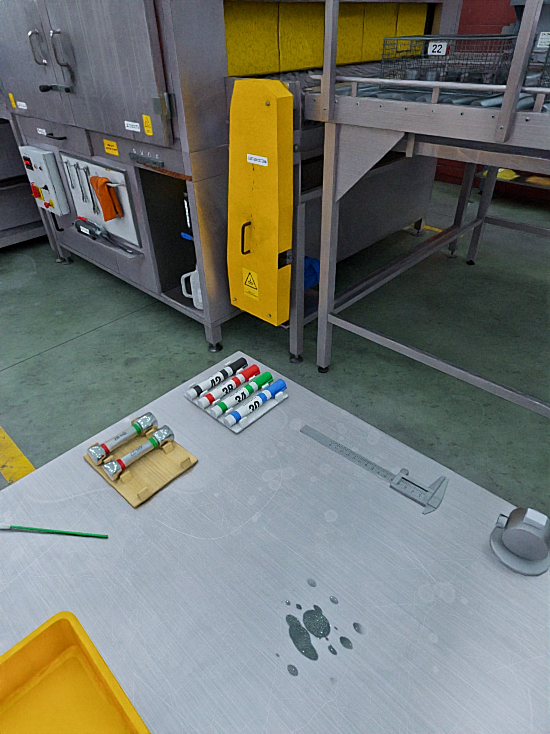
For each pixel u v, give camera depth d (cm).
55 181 276.3
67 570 54.1
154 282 254.7
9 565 54.8
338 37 227.1
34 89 239.7
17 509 61.2
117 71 184.4
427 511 59.2
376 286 231.2
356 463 65.9
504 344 242.0
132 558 55.1
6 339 257.8
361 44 240.6
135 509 60.7
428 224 386.3
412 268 318.7
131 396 215.2
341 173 169.1
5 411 208.9
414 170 318.5
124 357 240.9
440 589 51.2
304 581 52.3
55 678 44.8
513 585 51.4
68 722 42.0
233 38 186.0
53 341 254.9
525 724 41.3
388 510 59.7
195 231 205.2
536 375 220.5
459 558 54.1
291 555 54.9
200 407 75.6
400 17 255.0
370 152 157.4
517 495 165.5
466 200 307.0
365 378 221.8
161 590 51.9
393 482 62.5
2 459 185.4
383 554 54.7
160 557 55.1
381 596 50.8
